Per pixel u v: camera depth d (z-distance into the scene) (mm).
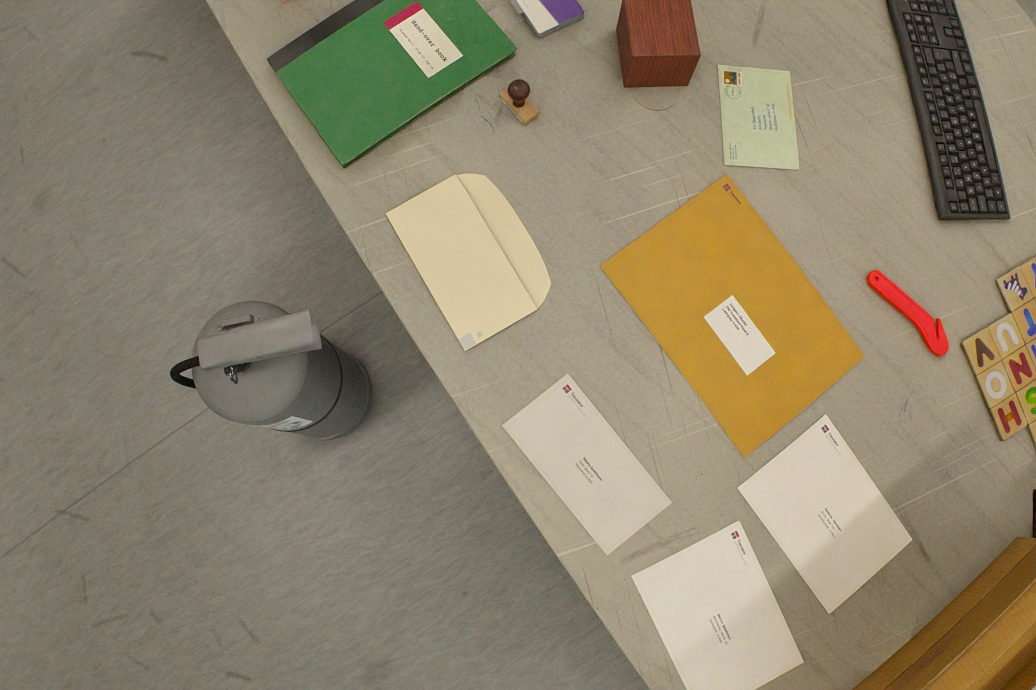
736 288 1149
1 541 1828
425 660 1813
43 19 2054
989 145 1182
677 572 1091
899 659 1044
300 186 1977
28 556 1825
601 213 1166
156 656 1797
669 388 1130
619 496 1106
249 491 1865
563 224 1163
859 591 1090
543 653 1819
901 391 1134
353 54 1173
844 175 1181
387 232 1158
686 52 1098
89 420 1882
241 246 1952
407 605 1832
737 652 1074
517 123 1185
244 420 1298
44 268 1939
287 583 1834
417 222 1153
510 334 1139
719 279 1150
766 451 1119
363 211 1162
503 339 1138
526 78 1196
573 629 1829
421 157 1175
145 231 1956
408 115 1158
